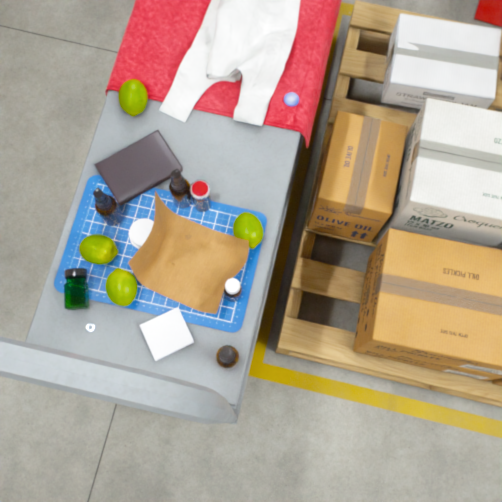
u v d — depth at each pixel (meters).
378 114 2.073
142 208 1.227
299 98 1.295
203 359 1.156
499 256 1.635
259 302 1.186
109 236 1.211
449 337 1.577
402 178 1.724
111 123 1.277
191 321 1.171
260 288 1.193
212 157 1.262
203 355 1.158
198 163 1.258
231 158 1.262
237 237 1.174
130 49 1.315
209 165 1.257
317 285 1.918
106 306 1.178
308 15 1.347
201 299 1.168
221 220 1.224
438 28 2.011
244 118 1.266
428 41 1.997
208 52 1.309
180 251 1.197
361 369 1.981
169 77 1.302
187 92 1.283
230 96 1.294
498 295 1.606
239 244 1.171
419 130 1.631
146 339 1.152
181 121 1.281
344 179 1.702
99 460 1.910
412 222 1.693
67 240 1.210
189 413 0.464
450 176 1.571
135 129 1.274
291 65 1.315
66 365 0.450
